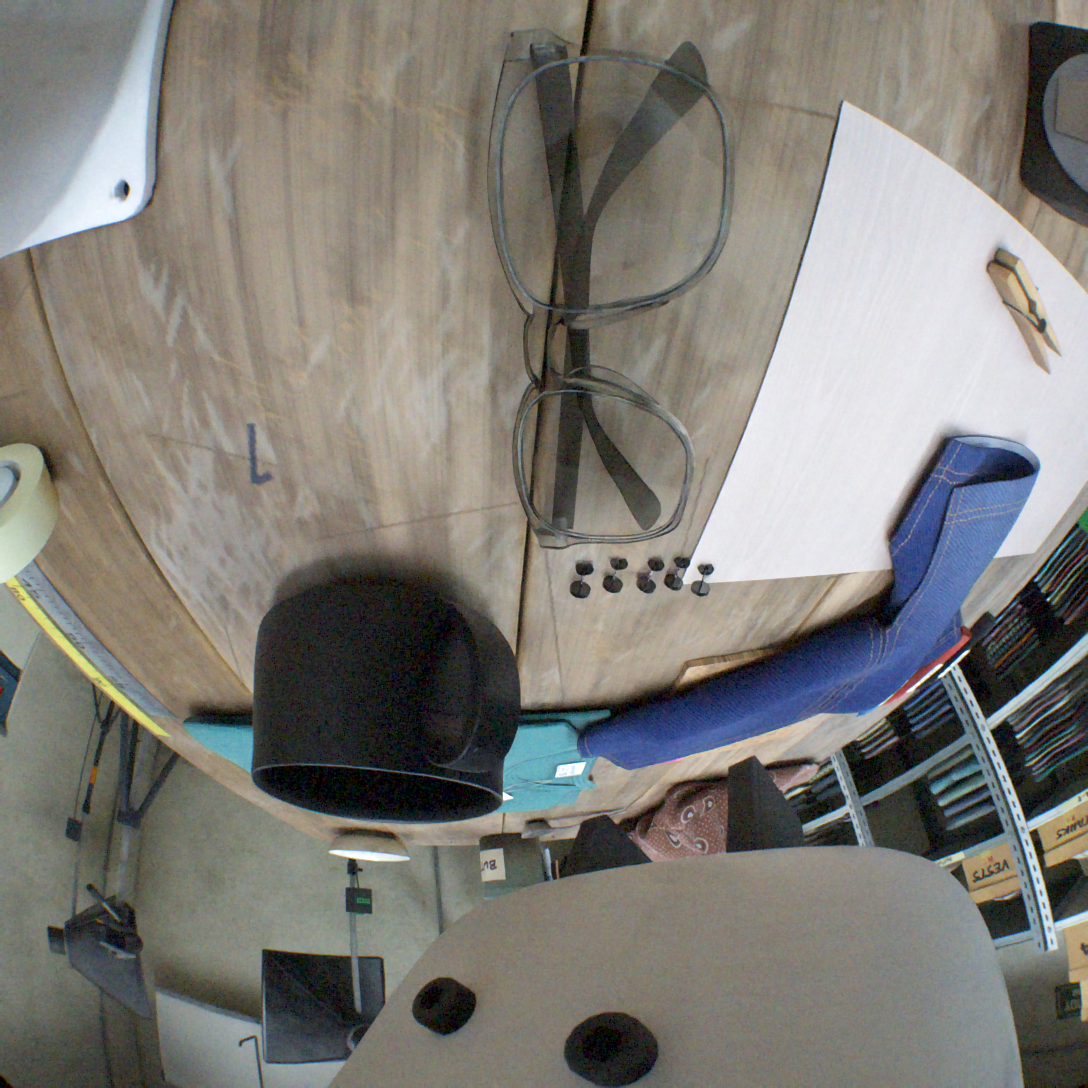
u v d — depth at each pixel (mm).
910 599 197
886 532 190
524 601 194
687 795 461
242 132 63
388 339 109
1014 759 1097
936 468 153
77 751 1288
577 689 254
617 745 257
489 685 117
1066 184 53
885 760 1857
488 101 71
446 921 1718
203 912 1410
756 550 184
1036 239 85
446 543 162
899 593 202
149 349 93
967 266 98
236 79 53
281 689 131
